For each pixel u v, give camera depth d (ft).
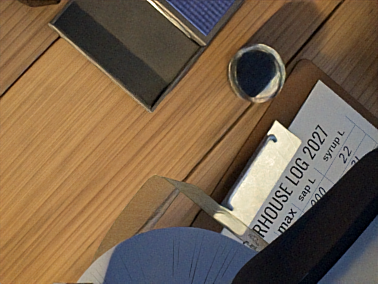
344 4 2.140
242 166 2.014
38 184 1.847
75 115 1.881
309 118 2.074
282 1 2.074
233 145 2.018
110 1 1.904
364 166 0.322
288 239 0.331
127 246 0.877
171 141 1.962
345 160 2.110
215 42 2.006
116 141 1.914
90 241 1.887
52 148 1.860
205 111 1.993
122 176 1.918
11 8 1.830
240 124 2.025
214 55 2.004
